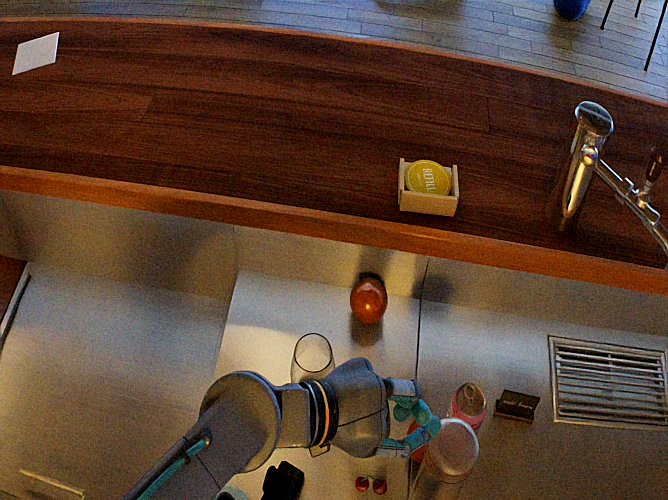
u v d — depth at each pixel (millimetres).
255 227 1158
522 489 1031
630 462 1054
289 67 1370
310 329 1210
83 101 1296
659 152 885
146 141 1223
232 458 554
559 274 1112
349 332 1209
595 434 1089
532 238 1111
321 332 1207
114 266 1352
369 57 1402
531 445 1079
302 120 1268
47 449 1125
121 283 1378
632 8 3845
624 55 3471
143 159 1193
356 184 1170
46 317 1309
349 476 1043
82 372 1237
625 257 1094
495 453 1071
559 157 1241
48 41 1437
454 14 3560
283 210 1126
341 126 1261
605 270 1084
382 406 650
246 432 569
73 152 1203
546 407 1123
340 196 1151
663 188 1209
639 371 1171
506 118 1302
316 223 1126
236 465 553
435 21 3501
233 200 1137
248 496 1015
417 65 1393
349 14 3498
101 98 1302
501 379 1157
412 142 1242
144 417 1183
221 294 1353
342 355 1180
